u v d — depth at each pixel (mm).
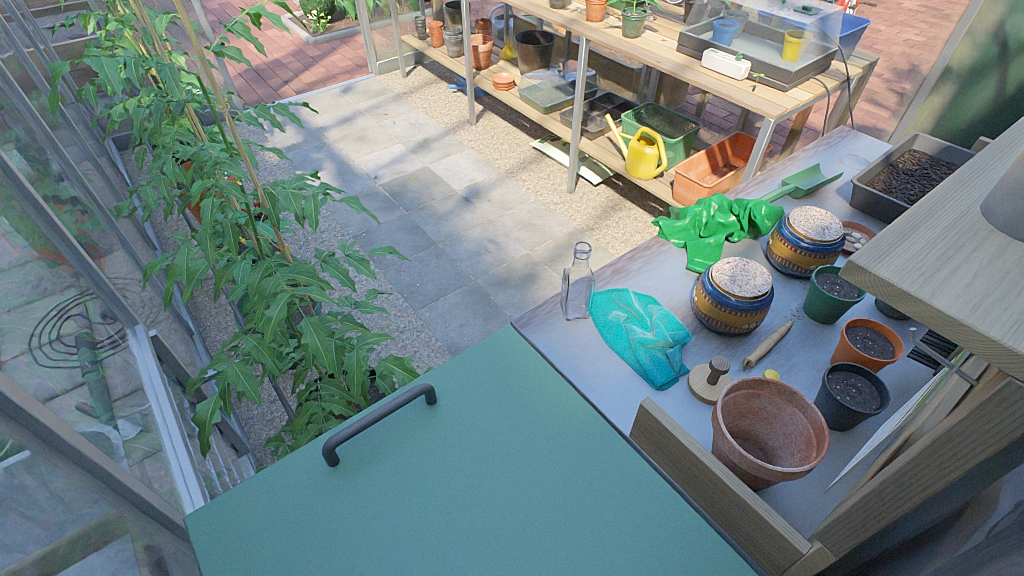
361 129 3131
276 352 1254
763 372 880
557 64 3306
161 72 746
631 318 961
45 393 1841
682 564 430
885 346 835
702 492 700
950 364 509
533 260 2317
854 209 1195
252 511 461
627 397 846
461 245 2389
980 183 456
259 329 1115
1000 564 420
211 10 4606
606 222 2507
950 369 510
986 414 361
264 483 478
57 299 2158
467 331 2032
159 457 1672
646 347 898
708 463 663
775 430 747
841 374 798
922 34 4192
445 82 3582
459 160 2890
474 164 2862
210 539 444
